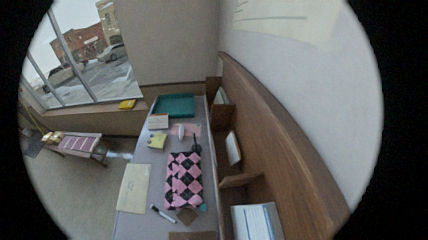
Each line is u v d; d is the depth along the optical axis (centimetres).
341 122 7.6
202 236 24.1
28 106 85.2
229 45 49.1
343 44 5.9
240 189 34.8
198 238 23.6
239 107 41.4
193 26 64.6
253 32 26.0
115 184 104.6
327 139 9.4
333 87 8.4
